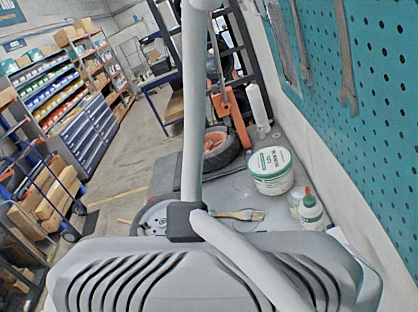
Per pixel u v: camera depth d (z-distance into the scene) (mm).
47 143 3353
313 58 377
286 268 56
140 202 2757
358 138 309
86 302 56
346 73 196
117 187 3230
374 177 289
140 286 55
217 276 56
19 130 3172
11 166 2515
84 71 4656
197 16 52
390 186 249
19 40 3485
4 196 2592
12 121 3077
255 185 948
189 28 55
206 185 1066
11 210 2512
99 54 5318
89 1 6455
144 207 845
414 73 153
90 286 56
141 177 3191
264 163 857
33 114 3268
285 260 57
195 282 55
